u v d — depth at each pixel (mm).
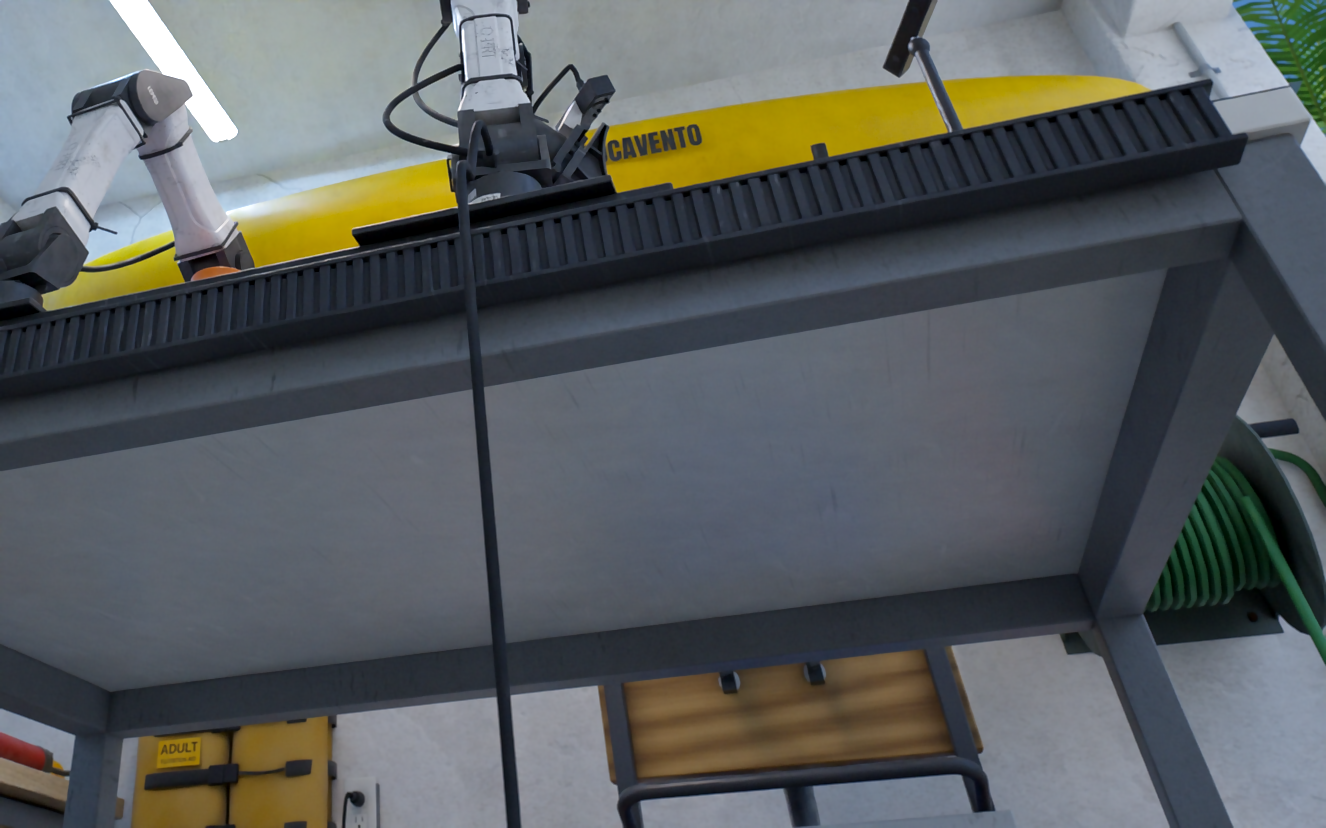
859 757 1795
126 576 1263
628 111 3377
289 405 835
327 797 2449
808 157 2324
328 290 812
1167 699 1255
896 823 869
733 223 747
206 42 3171
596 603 1388
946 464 1090
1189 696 2165
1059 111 718
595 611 1413
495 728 2467
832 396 970
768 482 1111
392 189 2504
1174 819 1198
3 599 1311
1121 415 1017
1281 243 667
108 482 1063
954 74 3141
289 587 1308
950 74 3145
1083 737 2173
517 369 803
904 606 1388
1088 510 1196
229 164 3598
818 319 761
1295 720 2100
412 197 2477
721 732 1868
